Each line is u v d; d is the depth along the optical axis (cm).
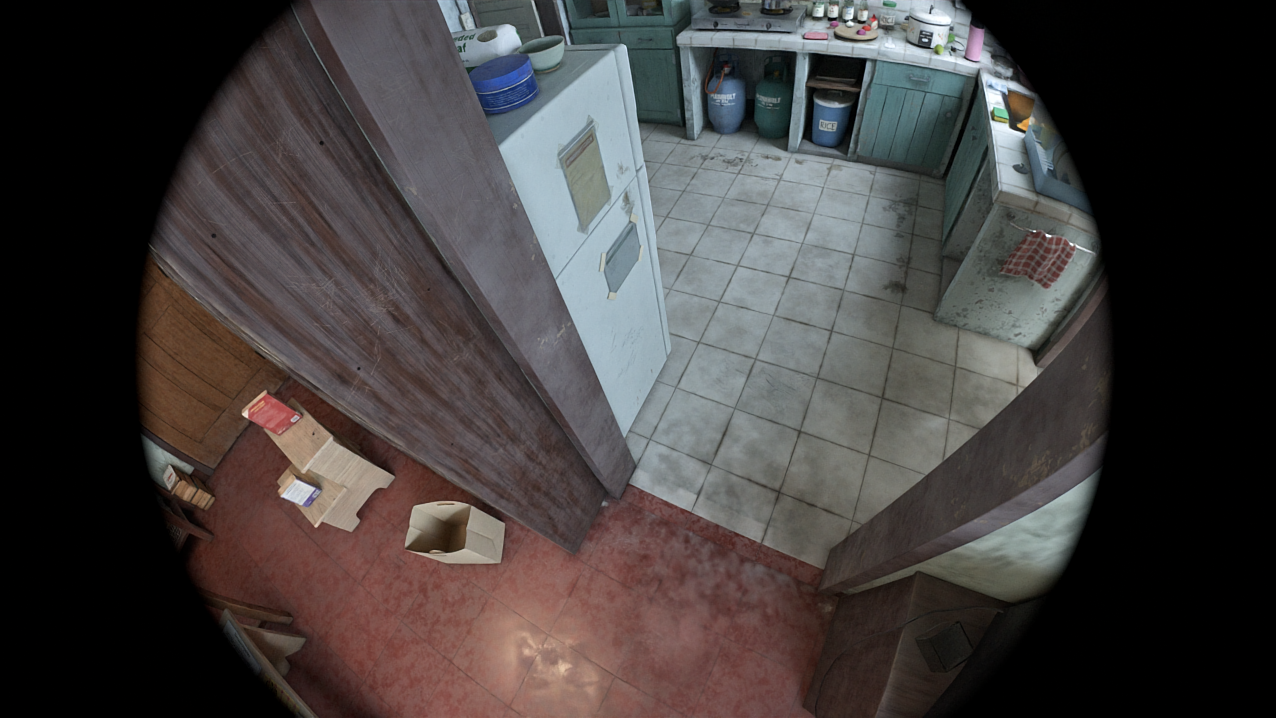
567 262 112.0
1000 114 163.2
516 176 86.2
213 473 228.9
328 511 175.7
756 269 243.8
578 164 102.8
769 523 166.2
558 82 93.4
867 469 170.6
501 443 103.6
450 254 68.1
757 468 179.6
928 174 266.0
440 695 148.3
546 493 133.0
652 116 351.7
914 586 85.0
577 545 171.5
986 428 63.1
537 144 88.5
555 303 95.2
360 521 196.3
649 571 164.0
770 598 150.9
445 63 53.6
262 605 177.5
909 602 83.6
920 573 86.1
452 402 84.4
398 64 48.0
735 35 256.9
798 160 297.0
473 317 82.6
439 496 197.4
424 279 69.8
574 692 143.6
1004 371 181.7
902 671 76.2
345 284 57.7
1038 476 43.6
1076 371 41.3
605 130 108.4
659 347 199.0
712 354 216.1
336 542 191.8
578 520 164.1
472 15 243.2
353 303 59.7
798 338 212.6
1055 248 134.8
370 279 61.0
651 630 151.8
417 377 74.7
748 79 322.4
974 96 249.4
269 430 166.2
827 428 183.9
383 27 44.4
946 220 224.4
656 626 152.3
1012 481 49.5
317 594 178.0
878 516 109.0
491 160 66.8
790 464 178.0
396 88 49.0
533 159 88.9
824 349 206.4
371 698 149.6
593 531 176.6
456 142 59.8
